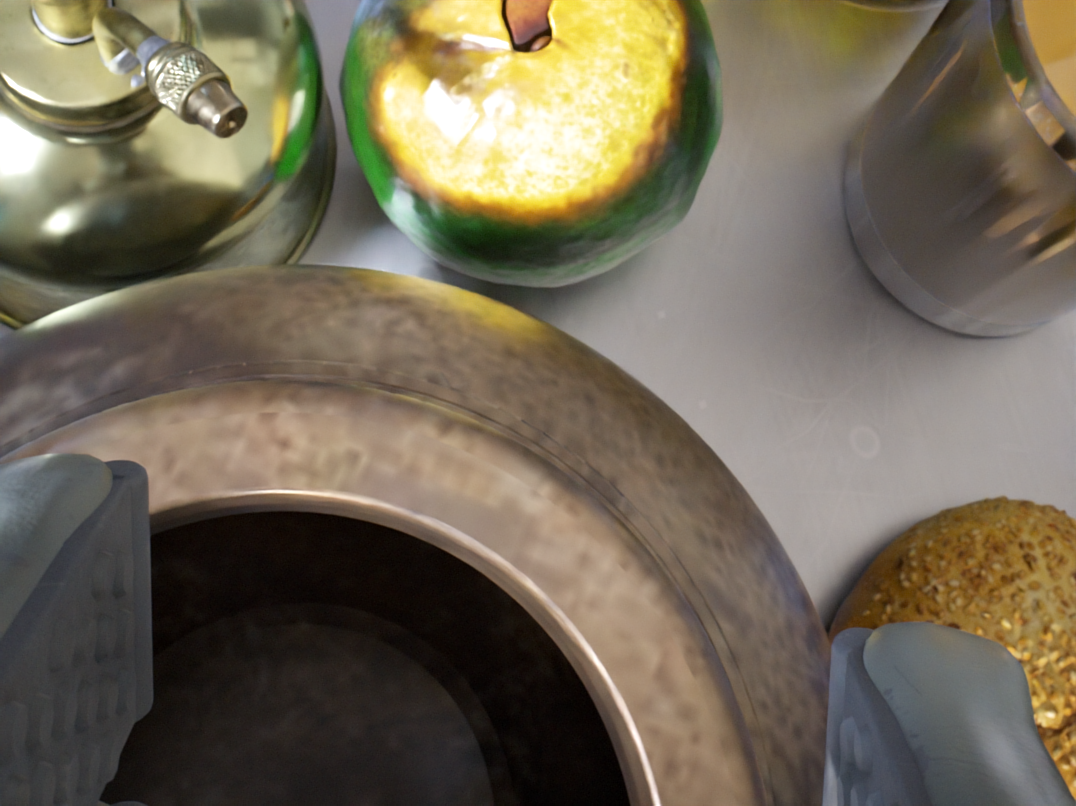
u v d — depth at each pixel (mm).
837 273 372
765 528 259
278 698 305
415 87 300
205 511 198
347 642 311
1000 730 108
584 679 202
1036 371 372
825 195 378
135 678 110
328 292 253
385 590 311
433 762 306
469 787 306
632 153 303
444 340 250
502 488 196
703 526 246
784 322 365
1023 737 108
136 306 249
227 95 246
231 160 298
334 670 309
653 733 189
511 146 296
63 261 290
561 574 194
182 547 302
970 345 372
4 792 86
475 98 296
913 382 366
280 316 247
